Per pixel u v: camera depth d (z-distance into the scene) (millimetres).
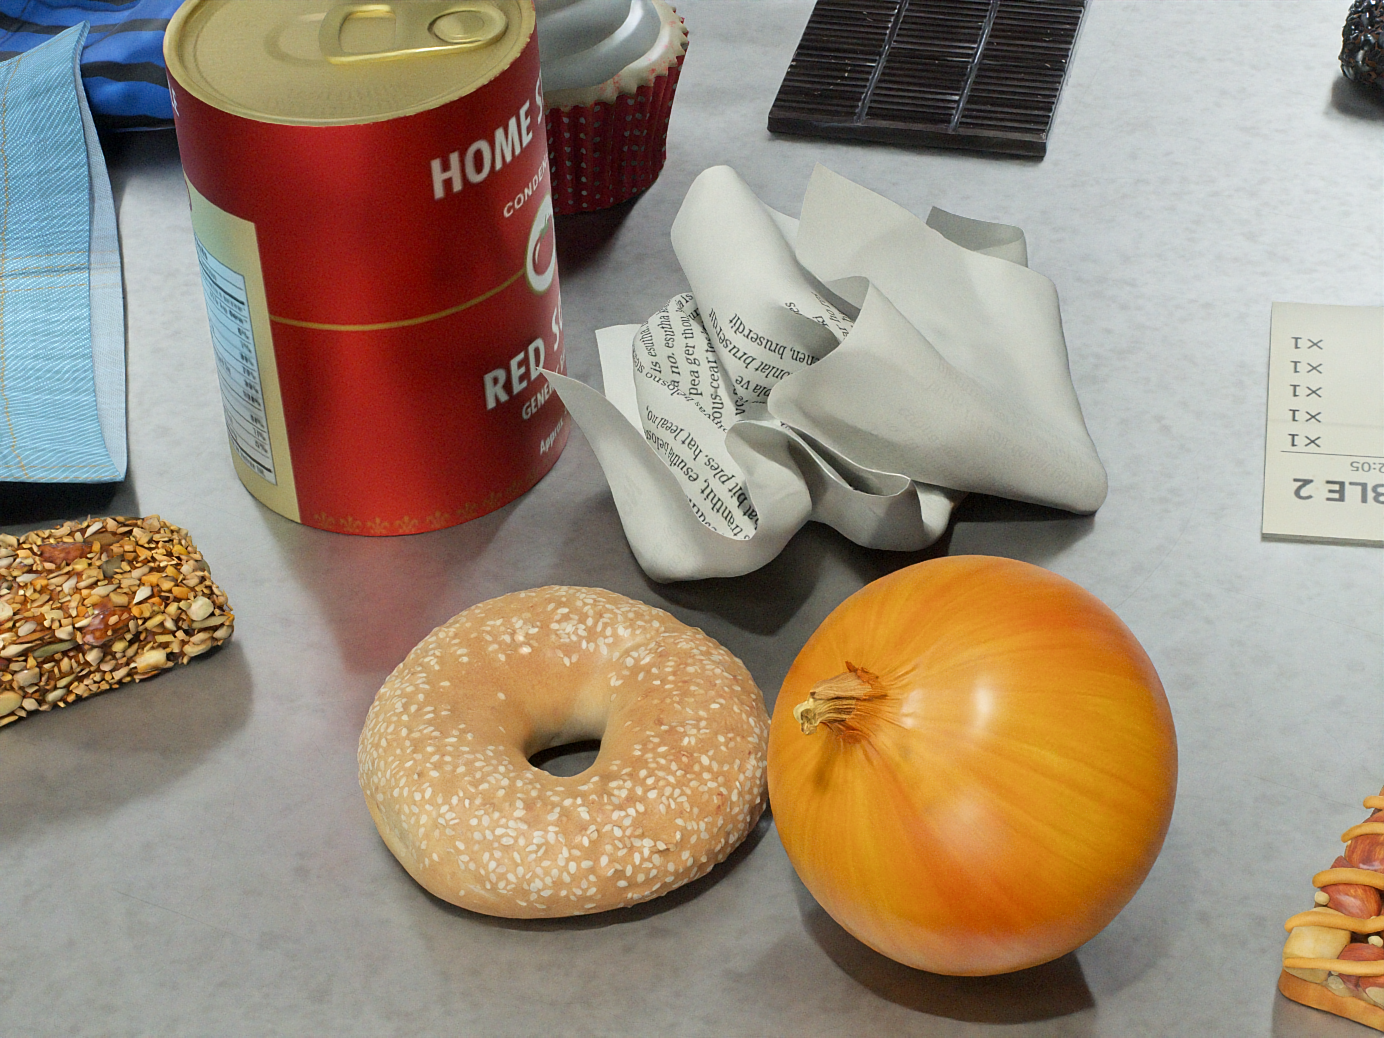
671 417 729
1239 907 645
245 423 747
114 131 884
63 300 821
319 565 742
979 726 587
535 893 638
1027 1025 623
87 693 707
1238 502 744
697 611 723
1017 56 890
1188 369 785
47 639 696
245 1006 636
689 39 917
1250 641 707
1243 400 774
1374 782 671
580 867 636
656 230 842
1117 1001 627
